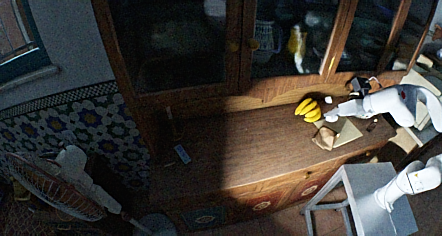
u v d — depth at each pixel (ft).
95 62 2.311
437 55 3.567
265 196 3.403
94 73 2.418
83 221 2.458
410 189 1.660
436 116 1.180
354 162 3.579
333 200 4.962
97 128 3.122
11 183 3.525
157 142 2.901
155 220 4.493
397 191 2.029
